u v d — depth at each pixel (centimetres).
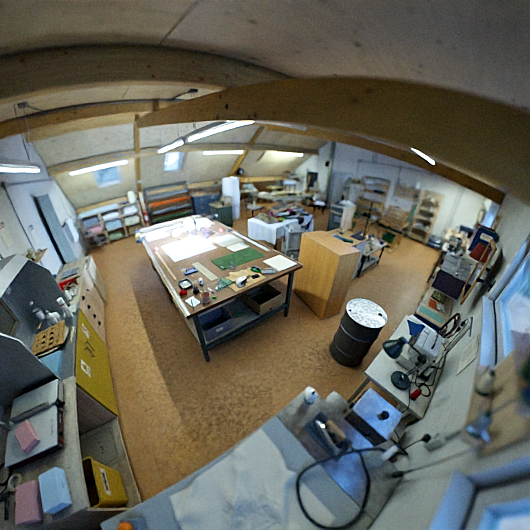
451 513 28.9
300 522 59.5
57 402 88.7
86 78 51.7
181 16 37.8
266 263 243.7
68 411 93.5
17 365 83.5
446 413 77.0
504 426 33.3
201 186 733.3
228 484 73.4
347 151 669.3
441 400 93.6
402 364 135.0
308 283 296.6
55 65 40.8
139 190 565.1
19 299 136.3
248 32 50.2
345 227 590.9
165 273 228.5
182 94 180.1
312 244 262.7
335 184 808.3
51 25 23.8
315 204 763.5
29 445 63.2
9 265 108.0
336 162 730.1
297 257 381.2
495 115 22.9
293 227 361.1
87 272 271.6
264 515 62.8
